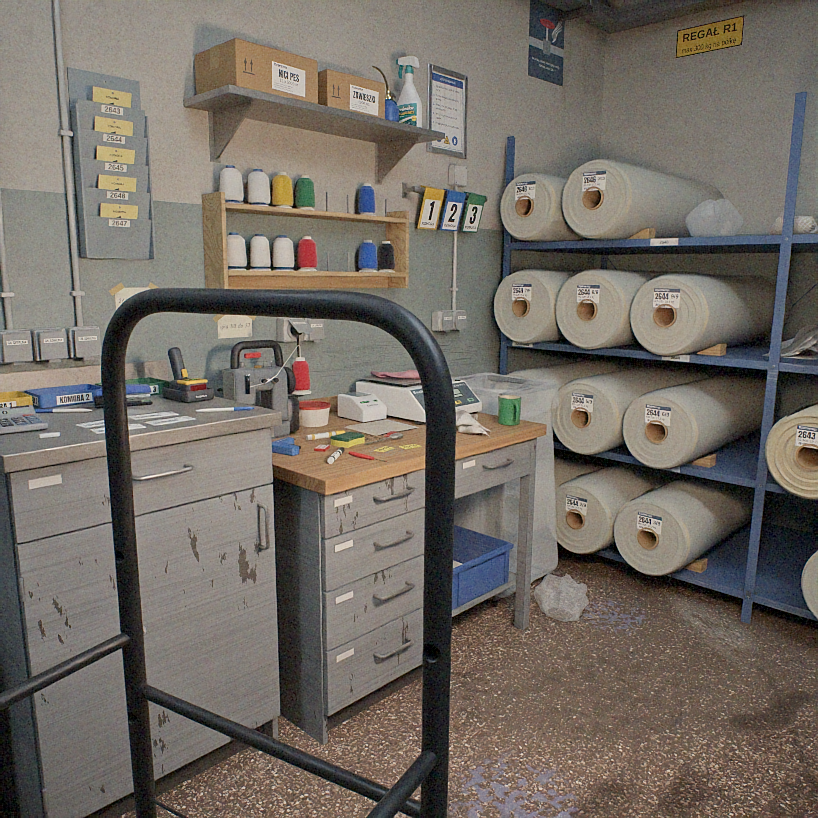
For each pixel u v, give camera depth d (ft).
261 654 6.105
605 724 6.770
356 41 8.277
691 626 8.699
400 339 2.200
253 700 6.111
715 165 11.134
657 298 8.608
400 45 8.775
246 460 5.717
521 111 10.698
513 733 6.629
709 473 8.881
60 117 6.093
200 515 5.479
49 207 6.133
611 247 9.494
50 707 4.830
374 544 6.438
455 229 9.741
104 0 6.213
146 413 5.662
